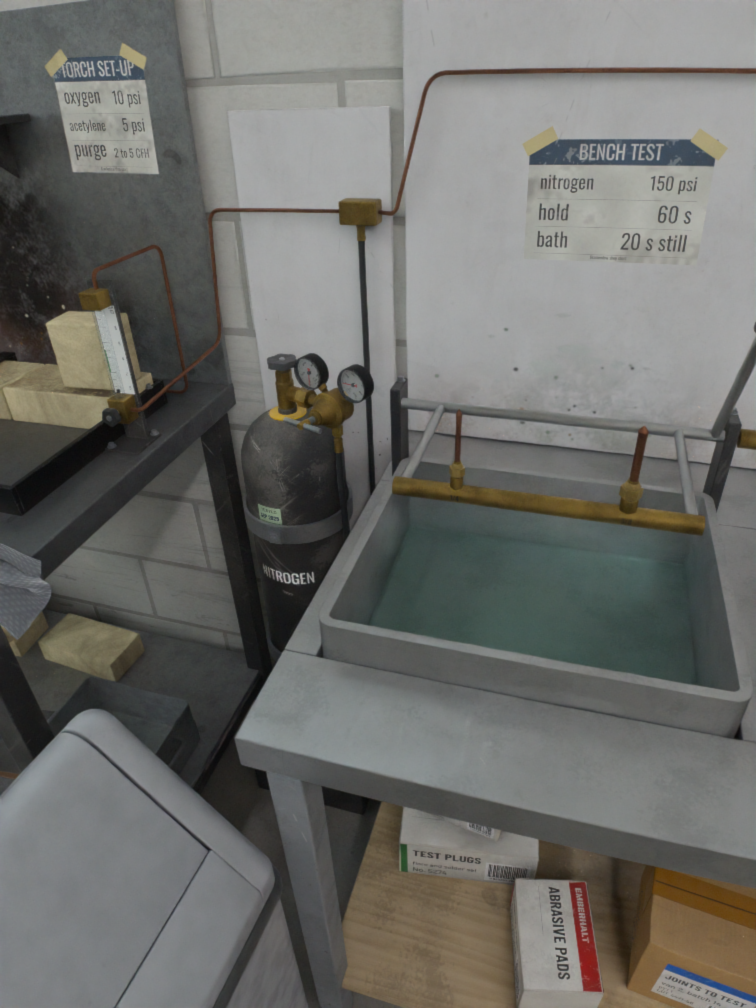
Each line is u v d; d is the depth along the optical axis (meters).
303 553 1.150
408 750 0.629
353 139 0.962
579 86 0.832
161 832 0.663
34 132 1.083
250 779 1.550
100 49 0.981
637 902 1.122
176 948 0.623
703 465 1.055
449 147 0.916
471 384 1.099
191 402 1.193
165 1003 0.594
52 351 1.326
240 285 1.155
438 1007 1.000
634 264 0.928
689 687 0.619
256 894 0.702
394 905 1.135
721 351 0.957
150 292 1.188
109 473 0.988
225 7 0.923
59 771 0.623
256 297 1.145
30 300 1.273
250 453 1.081
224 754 1.610
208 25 0.944
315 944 0.942
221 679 1.590
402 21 0.850
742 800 0.572
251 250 1.101
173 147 1.033
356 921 1.114
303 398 1.040
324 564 1.179
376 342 1.127
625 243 0.917
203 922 0.651
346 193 1.007
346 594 0.774
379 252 1.042
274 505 1.099
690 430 0.869
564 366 1.037
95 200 1.120
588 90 0.832
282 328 1.163
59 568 1.748
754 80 0.775
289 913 1.292
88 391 1.092
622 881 1.154
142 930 0.609
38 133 1.082
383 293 1.077
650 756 0.614
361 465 1.272
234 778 1.553
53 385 1.120
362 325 1.094
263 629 1.576
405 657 0.697
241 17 0.925
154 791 0.676
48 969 0.544
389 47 0.896
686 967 0.911
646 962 0.945
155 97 0.998
